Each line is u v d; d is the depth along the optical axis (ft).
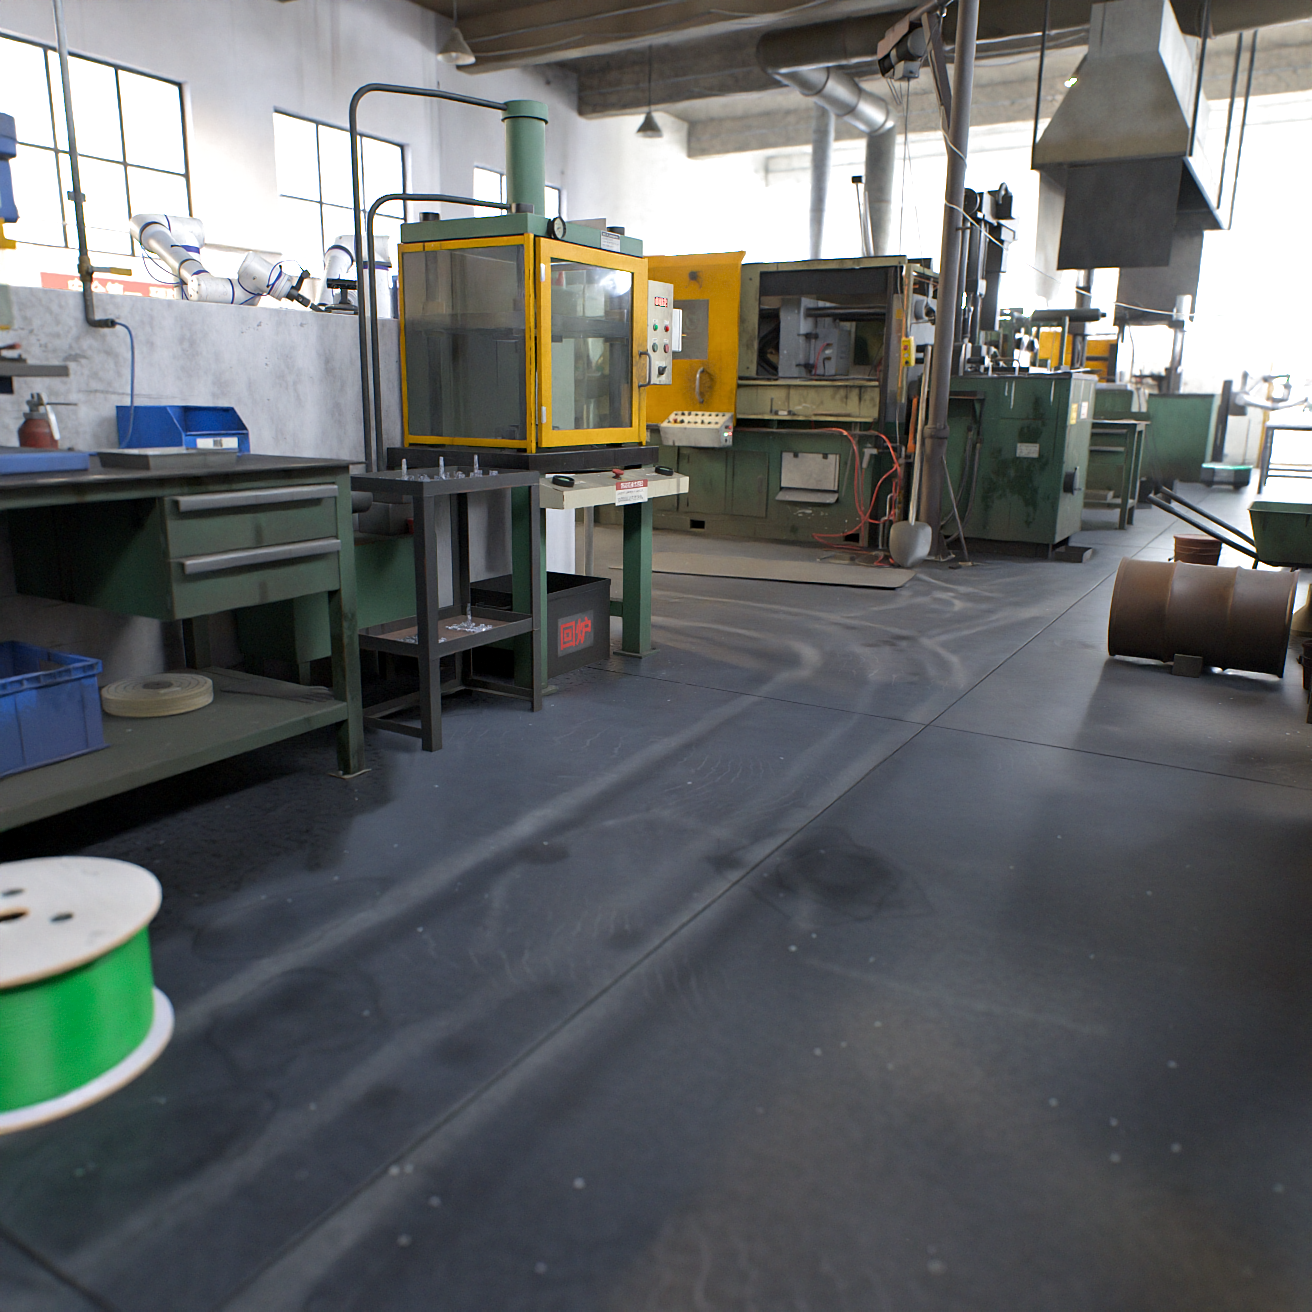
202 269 12.681
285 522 8.153
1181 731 10.693
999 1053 5.404
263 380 10.501
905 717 11.021
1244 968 6.248
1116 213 31.866
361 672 12.145
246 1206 4.323
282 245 45.650
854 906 6.934
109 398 9.191
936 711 11.246
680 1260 4.086
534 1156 4.629
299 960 6.181
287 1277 3.981
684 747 9.987
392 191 50.471
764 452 24.116
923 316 22.503
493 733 10.310
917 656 13.606
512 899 6.959
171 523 7.332
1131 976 6.143
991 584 18.906
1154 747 10.189
